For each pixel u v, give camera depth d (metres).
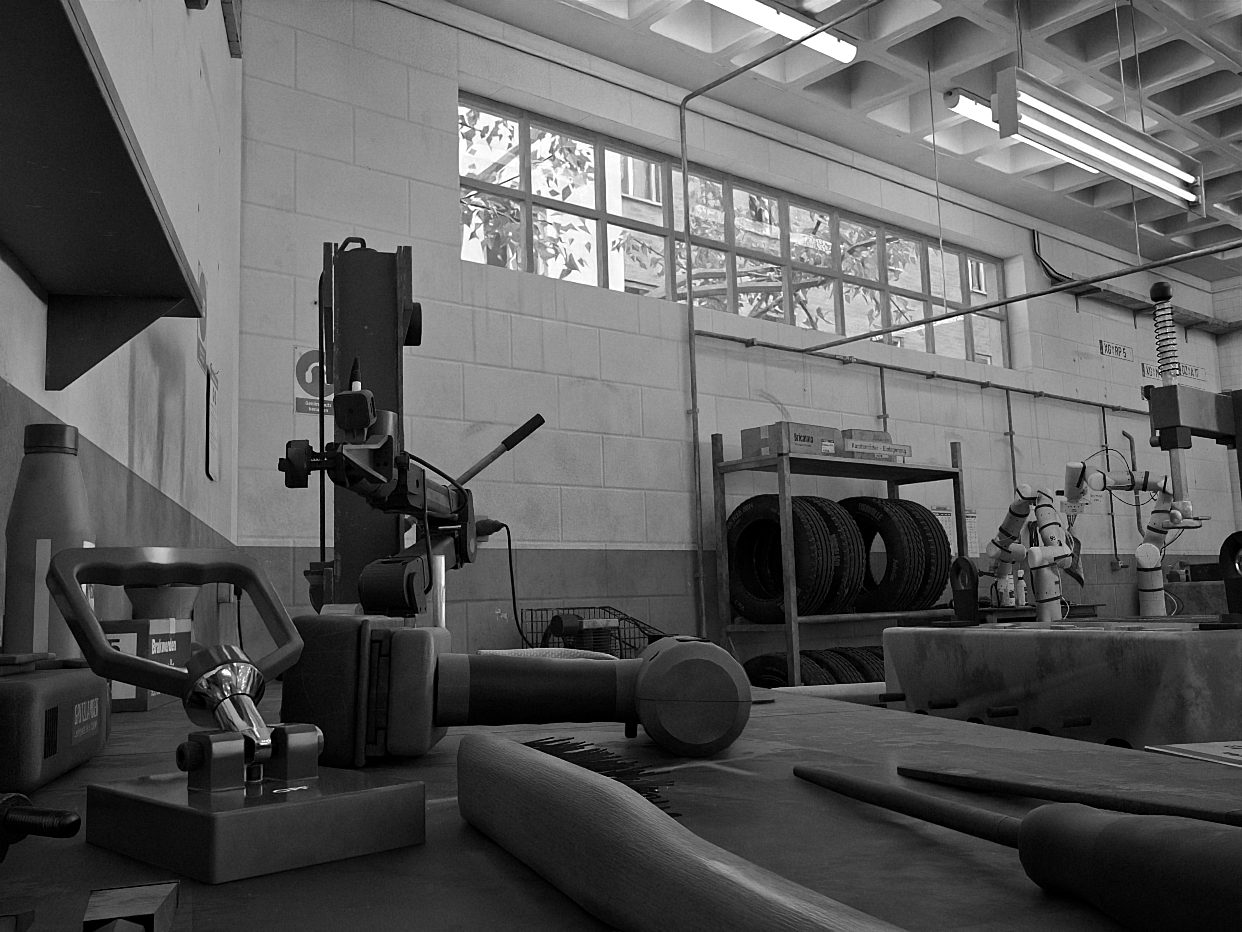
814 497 5.544
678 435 5.614
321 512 2.648
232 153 3.952
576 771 0.317
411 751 0.579
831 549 5.268
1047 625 1.118
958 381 7.196
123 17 1.921
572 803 0.295
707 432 5.747
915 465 5.912
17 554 0.879
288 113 4.452
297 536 4.270
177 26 2.578
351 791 0.371
